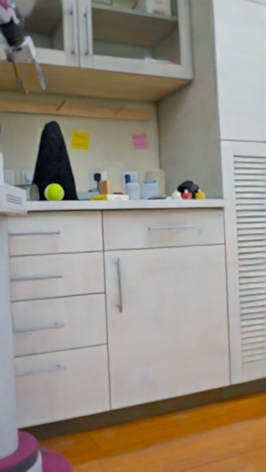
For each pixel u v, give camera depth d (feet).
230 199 6.567
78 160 7.557
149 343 6.018
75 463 5.006
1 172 4.432
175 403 6.422
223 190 6.522
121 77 6.800
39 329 5.301
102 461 5.027
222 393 6.739
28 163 7.227
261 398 6.691
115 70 6.530
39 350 5.440
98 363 5.732
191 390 6.262
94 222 5.741
